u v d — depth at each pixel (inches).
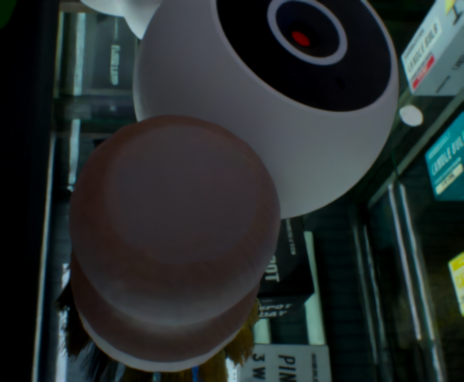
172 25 6.41
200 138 4.95
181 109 6.28
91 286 5.92
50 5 8.49
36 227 7.47
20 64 7.45
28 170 6.91
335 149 6.30
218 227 4.63
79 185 4.89
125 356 6.01
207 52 6.07
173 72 6.29
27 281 6.85
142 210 4.60
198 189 4.70
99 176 4.80
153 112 6.62
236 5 6.34
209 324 5.90
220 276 4.63
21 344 6.51
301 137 6.11
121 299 4.76
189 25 6.24
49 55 8.46
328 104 6.17
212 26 6.10
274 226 5.01
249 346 7.46
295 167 6.29
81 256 4.81
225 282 4.67
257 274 4.90
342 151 6.36
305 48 6.59
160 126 5.01
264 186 4.99
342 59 6.59
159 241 4.53
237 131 6.10
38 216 7.62
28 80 7.37
